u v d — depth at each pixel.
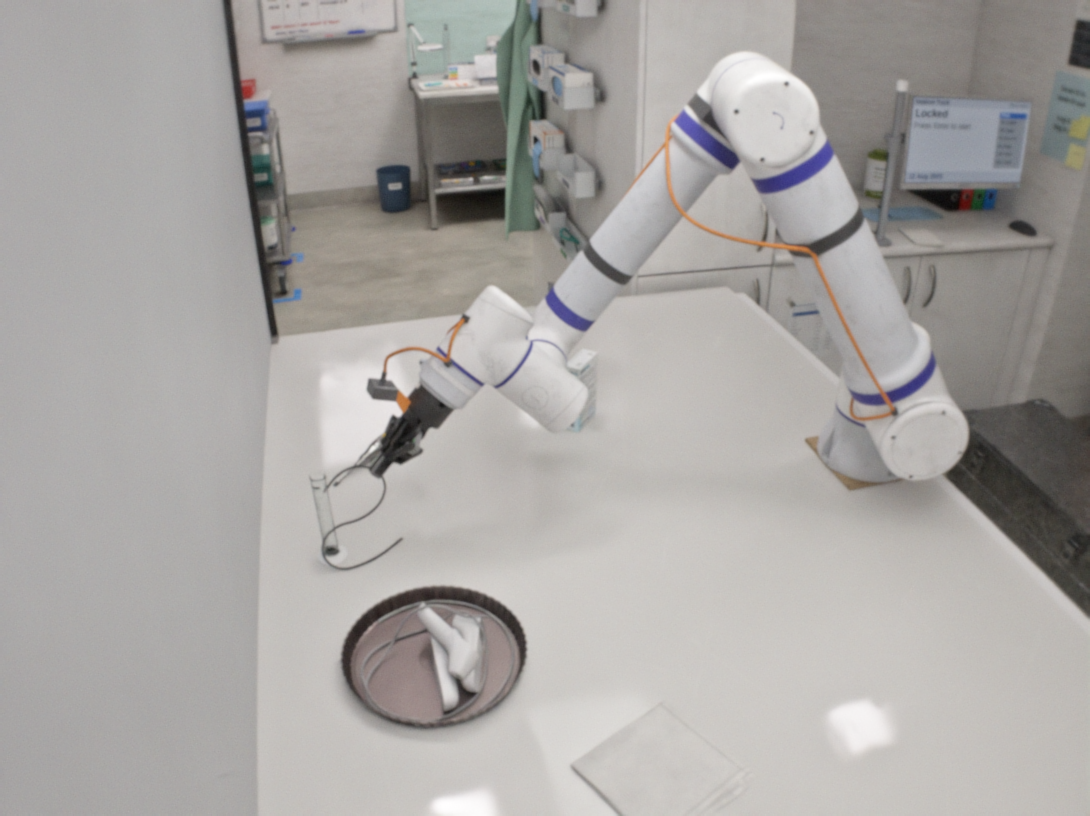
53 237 0.579
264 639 1.276
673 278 2.446
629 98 2.211
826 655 1.233
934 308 2.727
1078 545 2.191
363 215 5.670
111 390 0.695
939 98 2.396
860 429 1.575
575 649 1.262
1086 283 2.741
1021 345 2.914
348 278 4.688
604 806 1.023
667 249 2.394
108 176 0.745
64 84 0.622
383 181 5.582
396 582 1.393
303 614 1.325
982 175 2.542
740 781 1.044
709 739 1.107
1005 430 2.615
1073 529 2.205
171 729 0.707
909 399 1.323
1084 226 2.609
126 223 0.802
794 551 1.444
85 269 0.653
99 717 0.536
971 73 2.953
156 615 0.732
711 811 1.007
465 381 1.357
